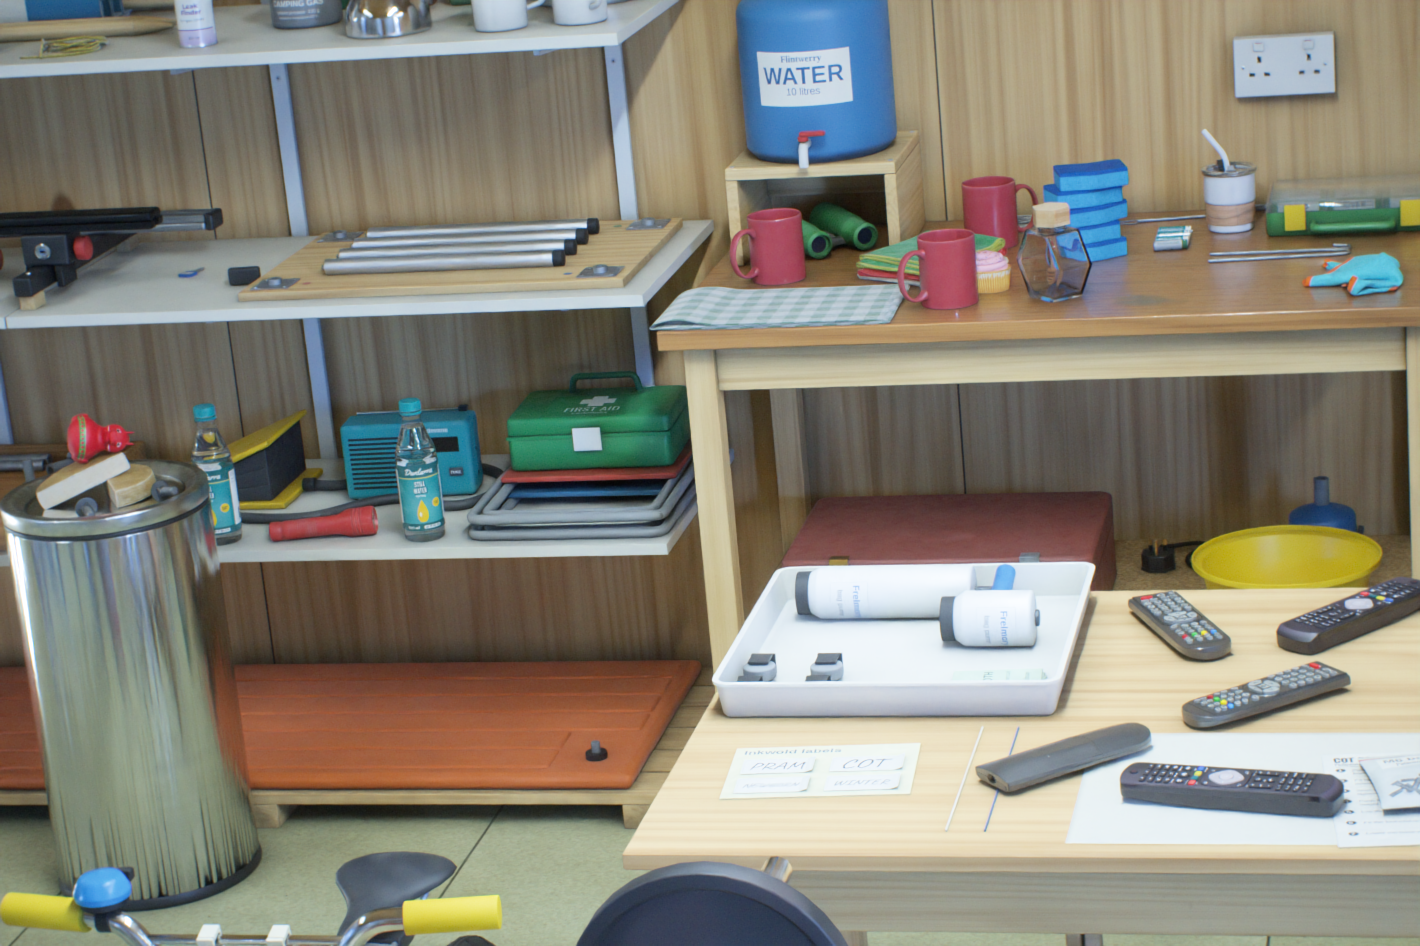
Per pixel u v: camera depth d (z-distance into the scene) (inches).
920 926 115.01
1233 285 175.71
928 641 132.15
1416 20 188.39
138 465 187.27
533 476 195.69
